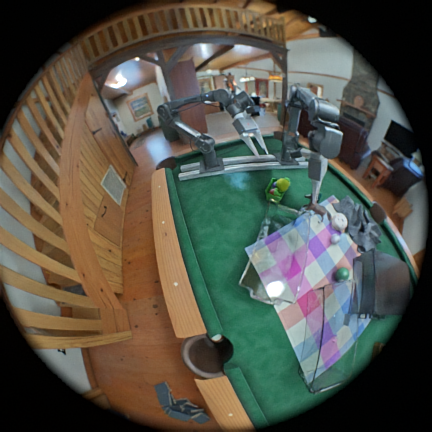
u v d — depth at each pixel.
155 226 0.479
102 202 1.243
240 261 0.384
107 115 1.541
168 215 0.491
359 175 1.375
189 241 0.418
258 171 0.633
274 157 0.653
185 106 2.243
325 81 1.984
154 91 3.982
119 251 1.312
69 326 0.267
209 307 0.281
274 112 4.628
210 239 0.451
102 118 1.392
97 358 0.446
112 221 1.359
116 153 1.883
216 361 0.215
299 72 2.733
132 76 1.998
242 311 0.287
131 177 2.404
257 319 0.262
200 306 0.284
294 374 0.105
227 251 0.413
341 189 0.456
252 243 0.412
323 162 0.234
